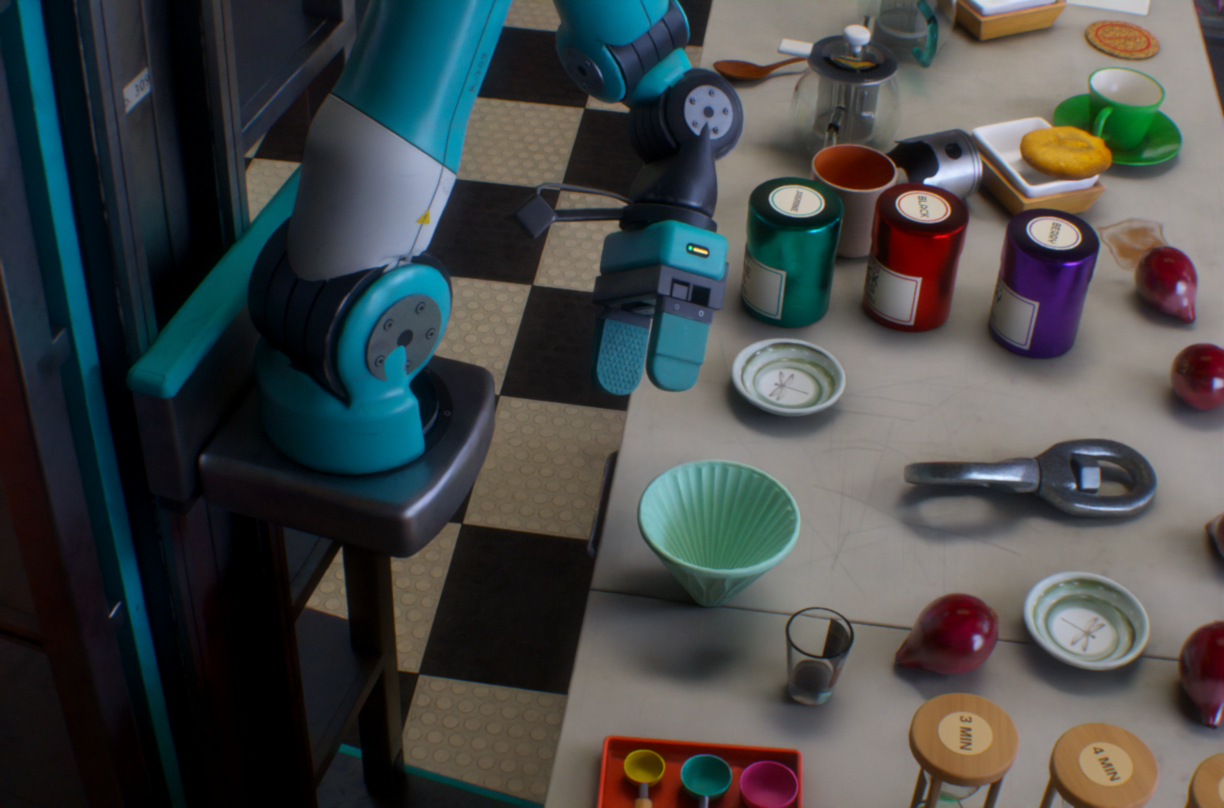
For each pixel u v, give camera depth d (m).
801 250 1.539
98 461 1.231
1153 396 1.547
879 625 1.332
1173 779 1.226
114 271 1.148
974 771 1.065
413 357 1.199
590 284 3.164
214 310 1.230
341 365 1.163
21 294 1.091
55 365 1.152
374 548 1.231
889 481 1.451
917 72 1.954
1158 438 1.504
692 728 1.249
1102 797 1.052
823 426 1.499
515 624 2.551
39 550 1.224
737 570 1.252
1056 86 1.948
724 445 1.476
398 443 1.218
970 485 1.440
